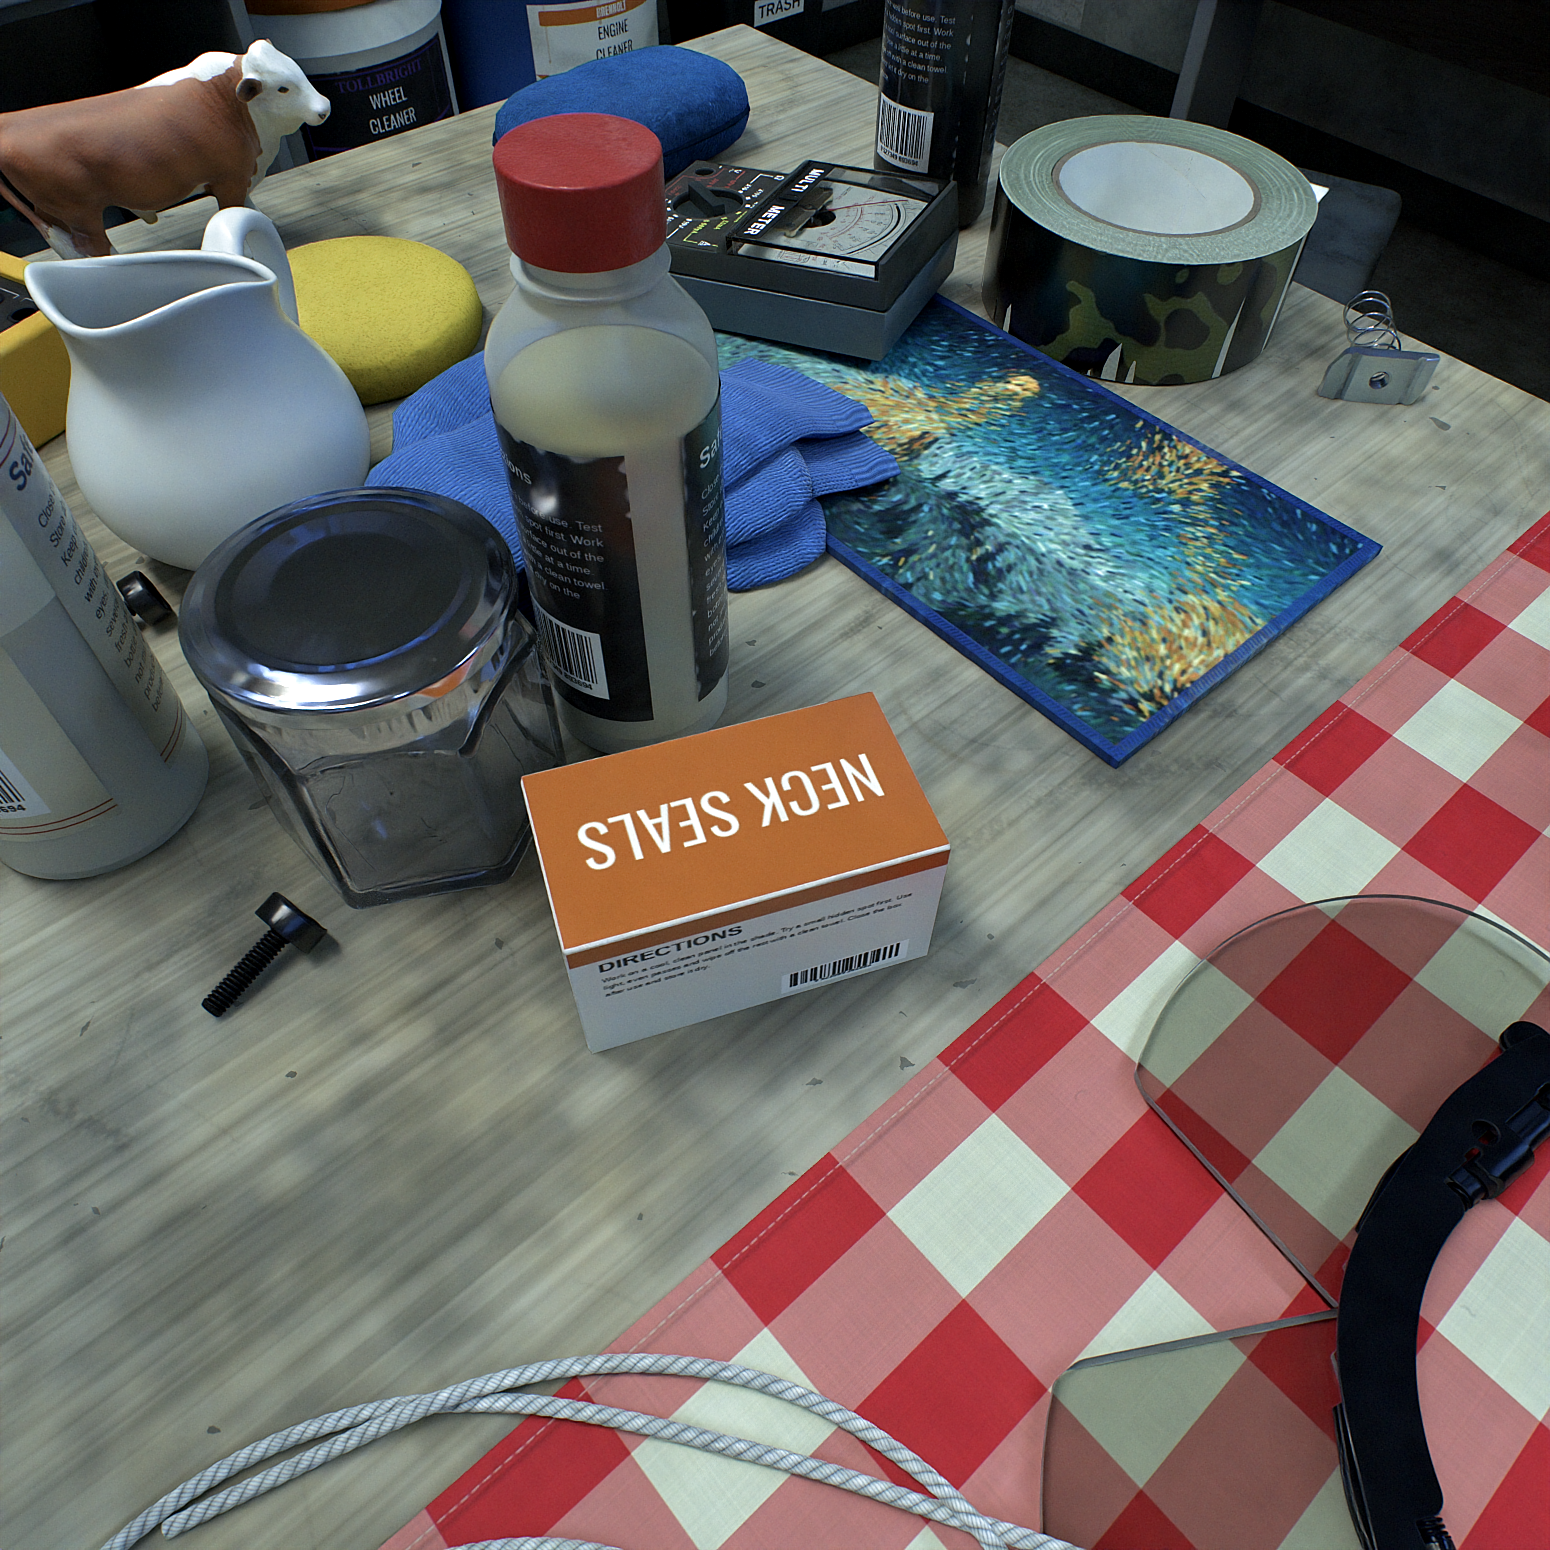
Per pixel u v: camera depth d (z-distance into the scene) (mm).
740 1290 253
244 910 310
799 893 259
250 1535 224
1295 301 507
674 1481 230
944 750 348
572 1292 253
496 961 302
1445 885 320
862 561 392
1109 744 345
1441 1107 271
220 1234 259
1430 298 2216
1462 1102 272
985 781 341
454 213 543
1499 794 340
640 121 533
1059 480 421
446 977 299
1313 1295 254
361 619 262
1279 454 439
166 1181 266
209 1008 287
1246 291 439
